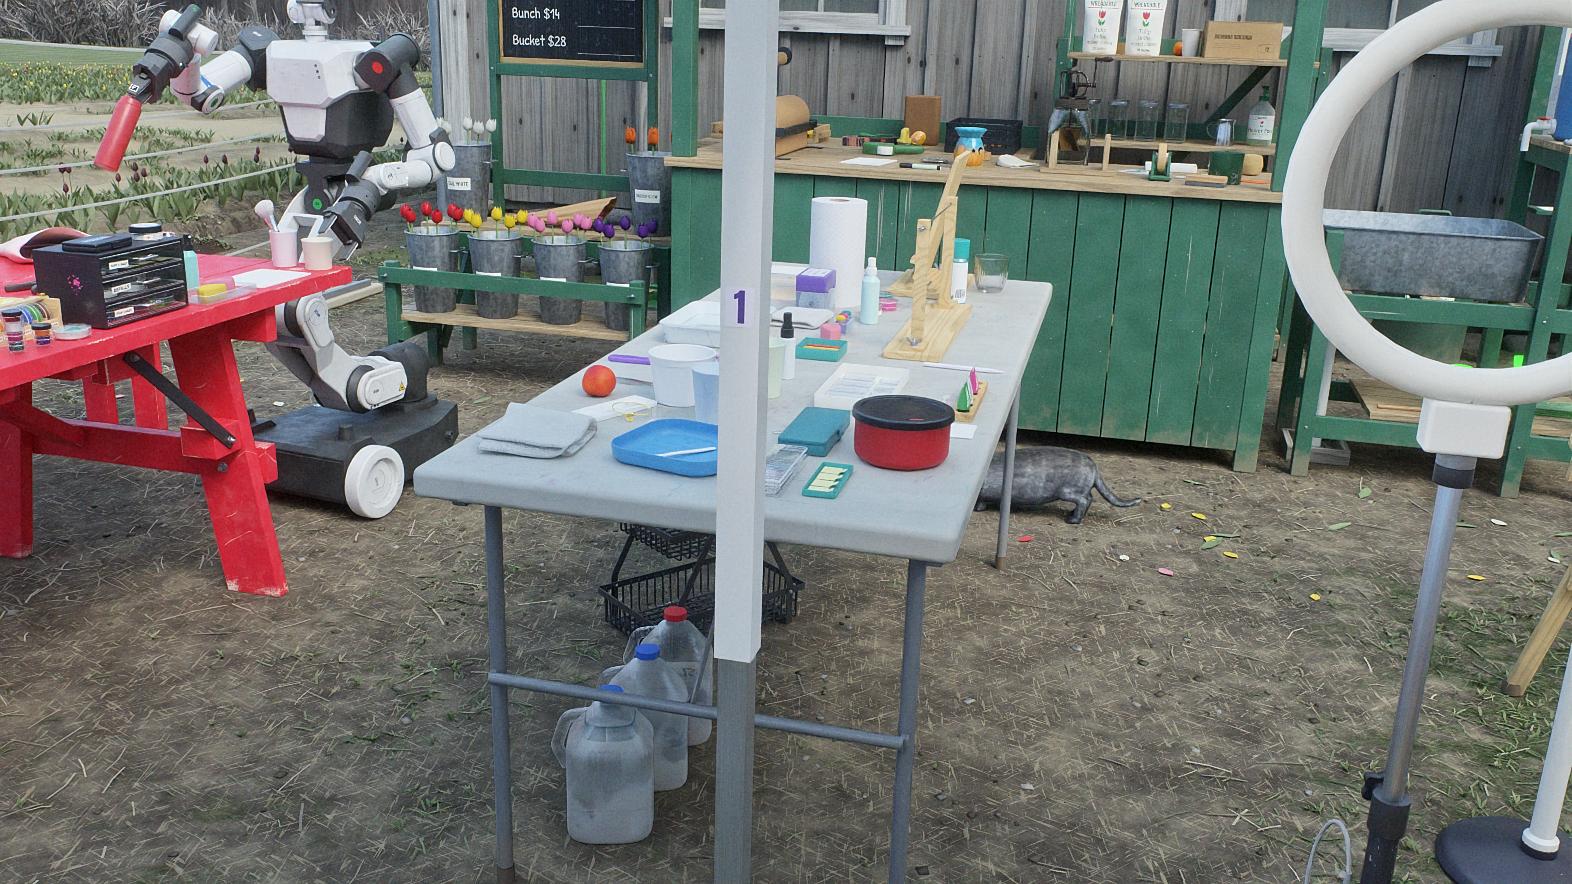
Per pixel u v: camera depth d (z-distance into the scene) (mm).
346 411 3891
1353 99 884
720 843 1478
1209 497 4067
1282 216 928
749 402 1319
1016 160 4575
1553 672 3003
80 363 2436
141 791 2370
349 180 3354
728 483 1349
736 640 1398
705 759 2533
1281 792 2484
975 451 1996
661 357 2225
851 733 1883
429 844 2247
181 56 3173
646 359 2431
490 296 4900
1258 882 2220
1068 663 2968
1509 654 3084
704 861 2226
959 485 1845
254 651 2897
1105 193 4177
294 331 3571
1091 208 4201
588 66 5091
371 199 3343
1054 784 2489
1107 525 3808
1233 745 2647
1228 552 3630
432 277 4827
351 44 3558
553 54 5117
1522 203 4368
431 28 7016
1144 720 2732
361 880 2148
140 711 2637
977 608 3234
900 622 3144
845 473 1874
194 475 3962
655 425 2007
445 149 3619
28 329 2454
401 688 2753
